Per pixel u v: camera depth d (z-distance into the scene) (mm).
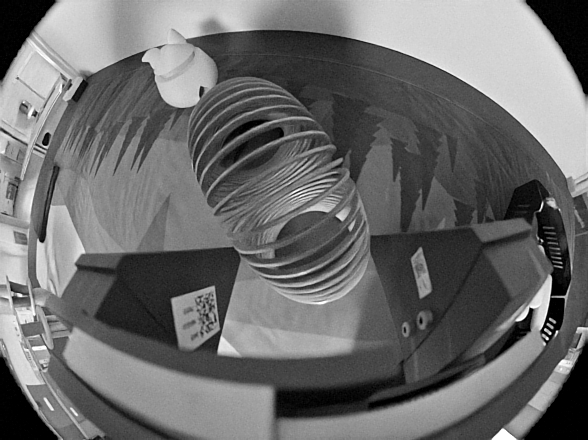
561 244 92
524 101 131
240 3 186
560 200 140
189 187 206
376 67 210
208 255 91
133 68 274
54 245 233
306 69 216
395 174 186
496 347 133
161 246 200
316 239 185
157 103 236
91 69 303
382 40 205
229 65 231
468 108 188
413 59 208
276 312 179
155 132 226
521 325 129
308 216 189
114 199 219
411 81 201
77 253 218
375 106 200
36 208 252
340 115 201
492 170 174
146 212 209
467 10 76
